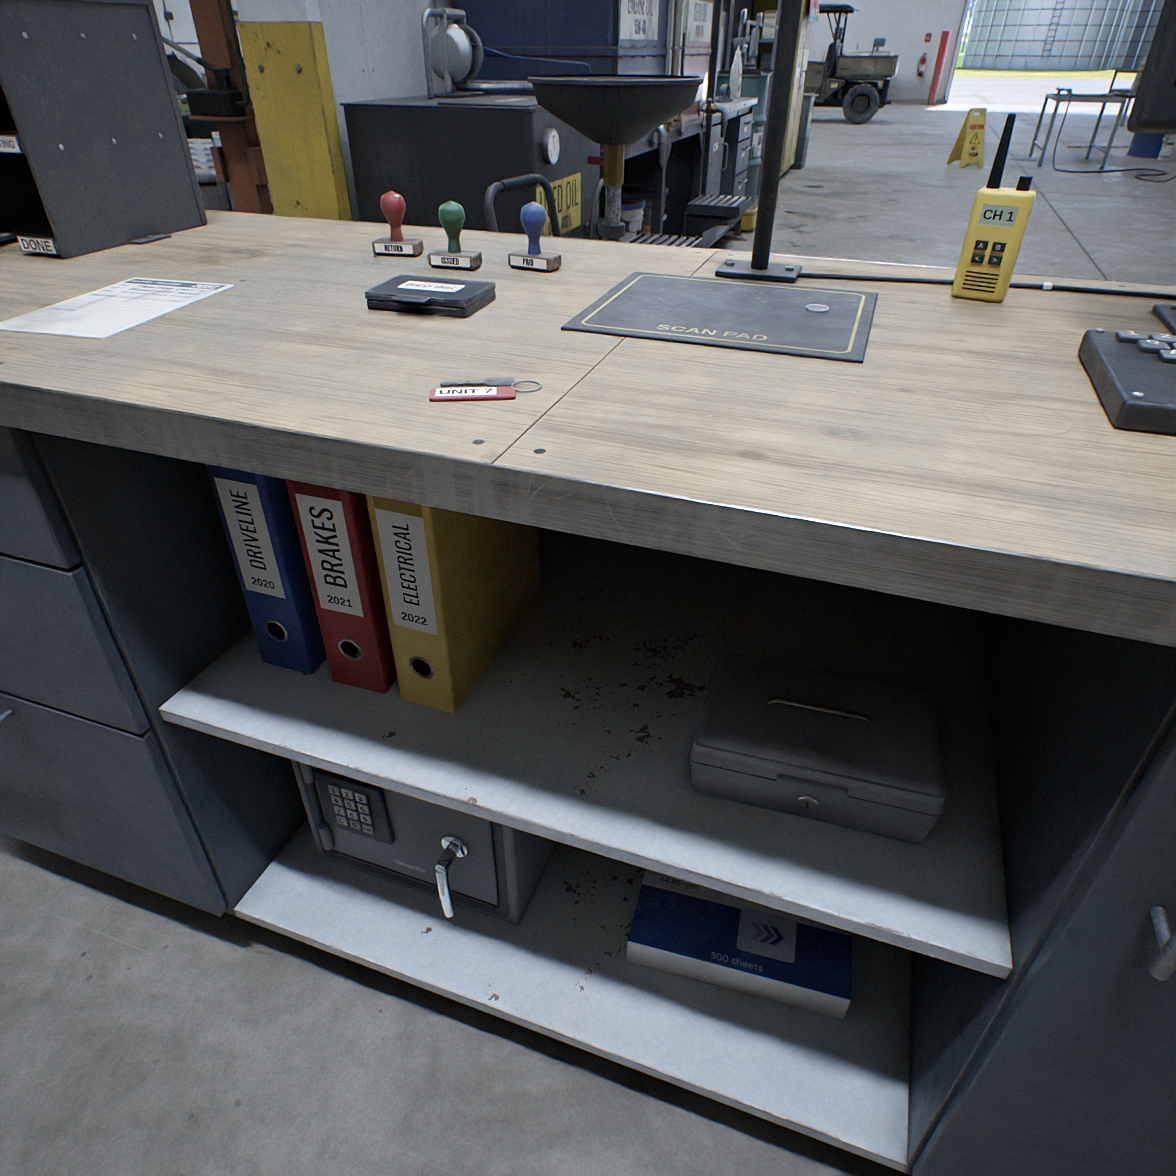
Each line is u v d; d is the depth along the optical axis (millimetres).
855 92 14608
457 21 2997
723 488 520
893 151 11026
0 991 1198
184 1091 1085
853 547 485
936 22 19761
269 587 951
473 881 1138
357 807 1120
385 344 768
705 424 609
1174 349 679
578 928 1158
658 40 3299
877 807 783
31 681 974
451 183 2516
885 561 483
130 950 1254
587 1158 1022
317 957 1245
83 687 937
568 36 2896
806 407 638
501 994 1077
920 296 926
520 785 866
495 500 560
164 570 931
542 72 2989
